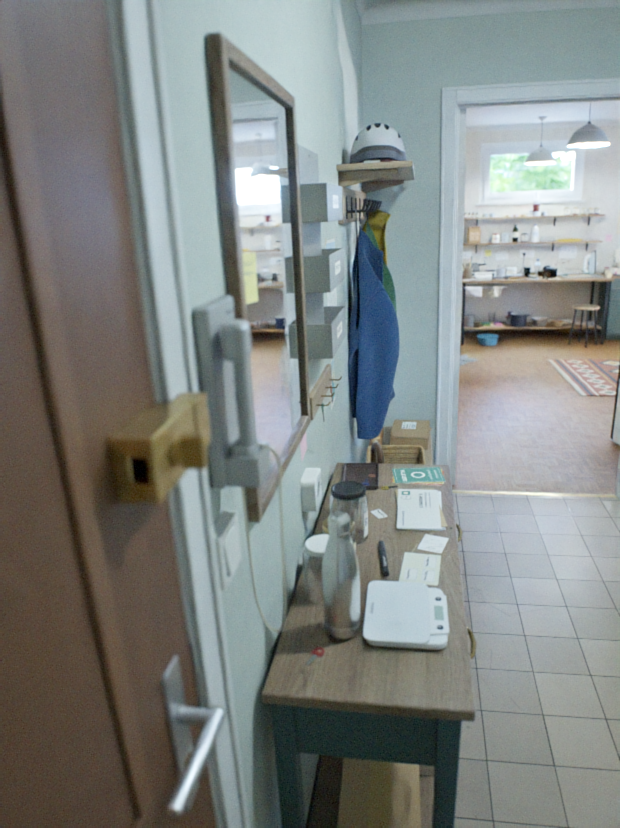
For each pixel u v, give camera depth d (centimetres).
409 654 108.9
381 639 109.7
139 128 55.3
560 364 610.6
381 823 126.2
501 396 520.2
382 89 283.1
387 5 267.7
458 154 291.3
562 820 158.6
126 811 56.5
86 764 49.5
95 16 49.2
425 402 330.7
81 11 47.1
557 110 596.4
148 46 56.6
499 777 172.7
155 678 63.2
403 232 303.3
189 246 71.2
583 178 695.5
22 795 41.0
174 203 62.1
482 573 272.0
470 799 166.5
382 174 198.0
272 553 114.9
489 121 664.5
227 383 79.3
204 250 76.2
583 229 713.7
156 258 59.7
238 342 73.3
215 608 78.2
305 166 140.3
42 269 42.3
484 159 707.0
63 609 46.4
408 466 188.7
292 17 126.0
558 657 218.4
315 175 154.0
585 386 534.8
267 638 111.6
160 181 60.2
